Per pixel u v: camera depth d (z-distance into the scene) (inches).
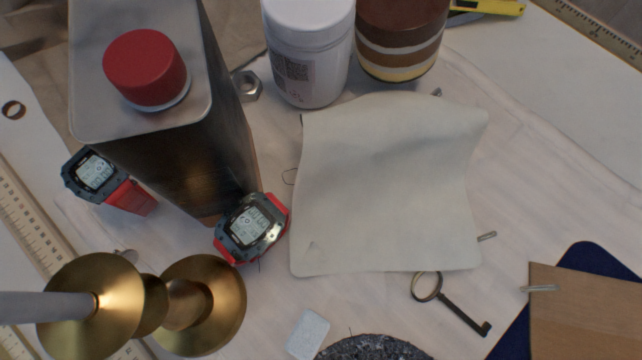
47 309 5.06
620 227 13.19
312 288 12.43
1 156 13.98
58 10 14.81
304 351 11.23
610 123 14.77
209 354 11.60
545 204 13.51
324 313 12.15
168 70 5.76
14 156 14.20
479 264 11.63
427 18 11.23
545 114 14.91
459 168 13.67
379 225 13.16
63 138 14.33
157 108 6.26
